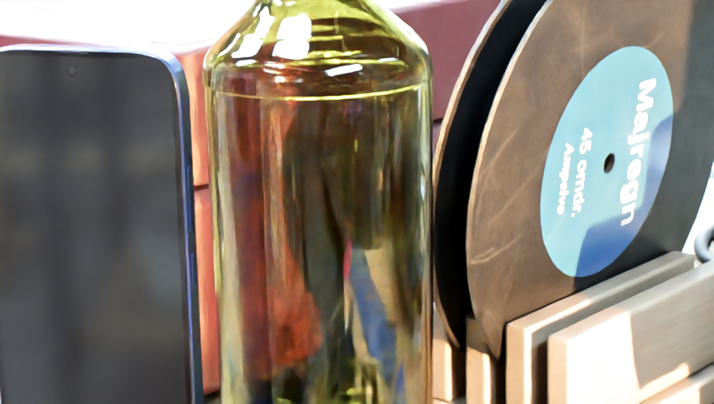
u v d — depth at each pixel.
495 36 0.495
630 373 0.515
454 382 0.535
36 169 0.468
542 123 0.495
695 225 0.776
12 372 0.489
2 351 0.490
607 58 0.512
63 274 0.470
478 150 0.477
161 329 0.453
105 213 0.457
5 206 0.478
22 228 0.475
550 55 0.488
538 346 0.507
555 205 0.513
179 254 0.444
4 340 0.488
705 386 0.540
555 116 0.500
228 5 0.654
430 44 0.627
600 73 0.512
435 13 0.627
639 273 0.552
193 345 0.450
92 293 0.465
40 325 0.479
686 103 0.559
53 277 0.472
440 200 0.497
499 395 0.525
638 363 0.518
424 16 0.622
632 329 0.513
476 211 0.481
